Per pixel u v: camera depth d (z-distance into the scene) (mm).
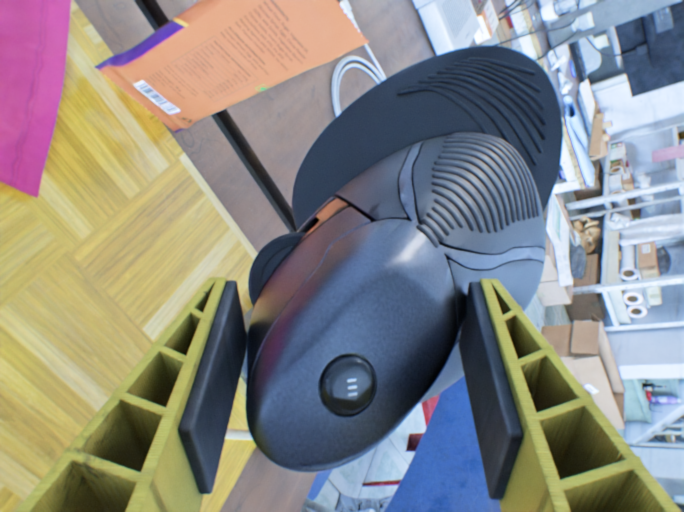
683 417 5138
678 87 4774
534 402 82
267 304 91
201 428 73
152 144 416
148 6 447
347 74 669
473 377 89
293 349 74
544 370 78
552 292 3560
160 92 373
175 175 429
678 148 4496
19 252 325
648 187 4283
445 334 85
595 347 3232
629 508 63
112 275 372
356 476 1738
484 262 102
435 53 912
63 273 345
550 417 67
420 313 82
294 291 84
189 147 446
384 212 93
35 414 319
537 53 1492
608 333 4075
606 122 4826
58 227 347
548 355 77
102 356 357
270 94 542
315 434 74
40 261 334
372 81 718
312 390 73
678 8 1474
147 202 404
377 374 77
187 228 431
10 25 339
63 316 341
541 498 61
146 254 396
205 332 82
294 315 78
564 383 73
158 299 399
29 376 319
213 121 473
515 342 86
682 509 4180
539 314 3616
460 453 909
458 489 846
